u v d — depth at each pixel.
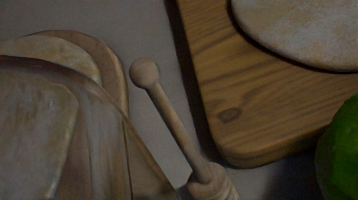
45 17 0.490
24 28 0.490
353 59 0.322
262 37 0.356
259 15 0.367
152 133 0.373
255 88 0.343
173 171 0.350
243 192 0.325
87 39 0.435
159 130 0.373
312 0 0.361
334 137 0.256
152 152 0.364
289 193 0.316
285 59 0.349
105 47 0.423
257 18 0.366
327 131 0.266
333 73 0.331
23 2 0.514
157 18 0.441
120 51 0.432
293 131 0.317
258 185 0.325
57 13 0.487
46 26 0.481
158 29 0.433
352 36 0.333
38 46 0.436
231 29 0.380
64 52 0.422
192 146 0.285
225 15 0.390
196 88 0.384
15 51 0.442
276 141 0.318
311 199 0.309
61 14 0.485
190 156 0.288
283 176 0.323
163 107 0.262
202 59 0.372
